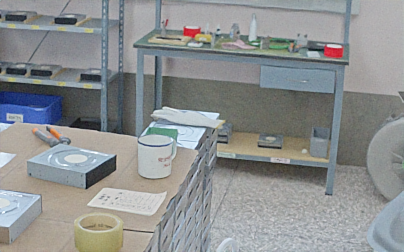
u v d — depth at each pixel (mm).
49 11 4860
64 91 5004
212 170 2442
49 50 4942
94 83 4529
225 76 4768
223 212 4028
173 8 4699
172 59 4800
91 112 5012
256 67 4712
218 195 4246
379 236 3495
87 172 1755
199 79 4801
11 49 4992
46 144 2051
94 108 4999
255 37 4414
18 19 4561
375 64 4562
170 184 1820
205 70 4781
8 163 1902
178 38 4310
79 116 5037
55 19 4506
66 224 1579
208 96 4824
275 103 4753
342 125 4711
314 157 4373
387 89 4593
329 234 3811
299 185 4432
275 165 4736
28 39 4947
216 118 2370
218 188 4344
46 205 1667
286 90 4714
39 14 4724
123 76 4893
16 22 4537
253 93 4761
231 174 4561
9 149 2002
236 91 4778
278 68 4128
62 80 4570
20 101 4987
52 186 1770
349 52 4257
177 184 1823
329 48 4091
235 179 4487
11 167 1876
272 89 4730
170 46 4197
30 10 4883
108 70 4680
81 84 4528
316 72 4094
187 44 4256
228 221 3922
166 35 4407
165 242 1804
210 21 4680
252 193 4292
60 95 5018
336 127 4177
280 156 4385
